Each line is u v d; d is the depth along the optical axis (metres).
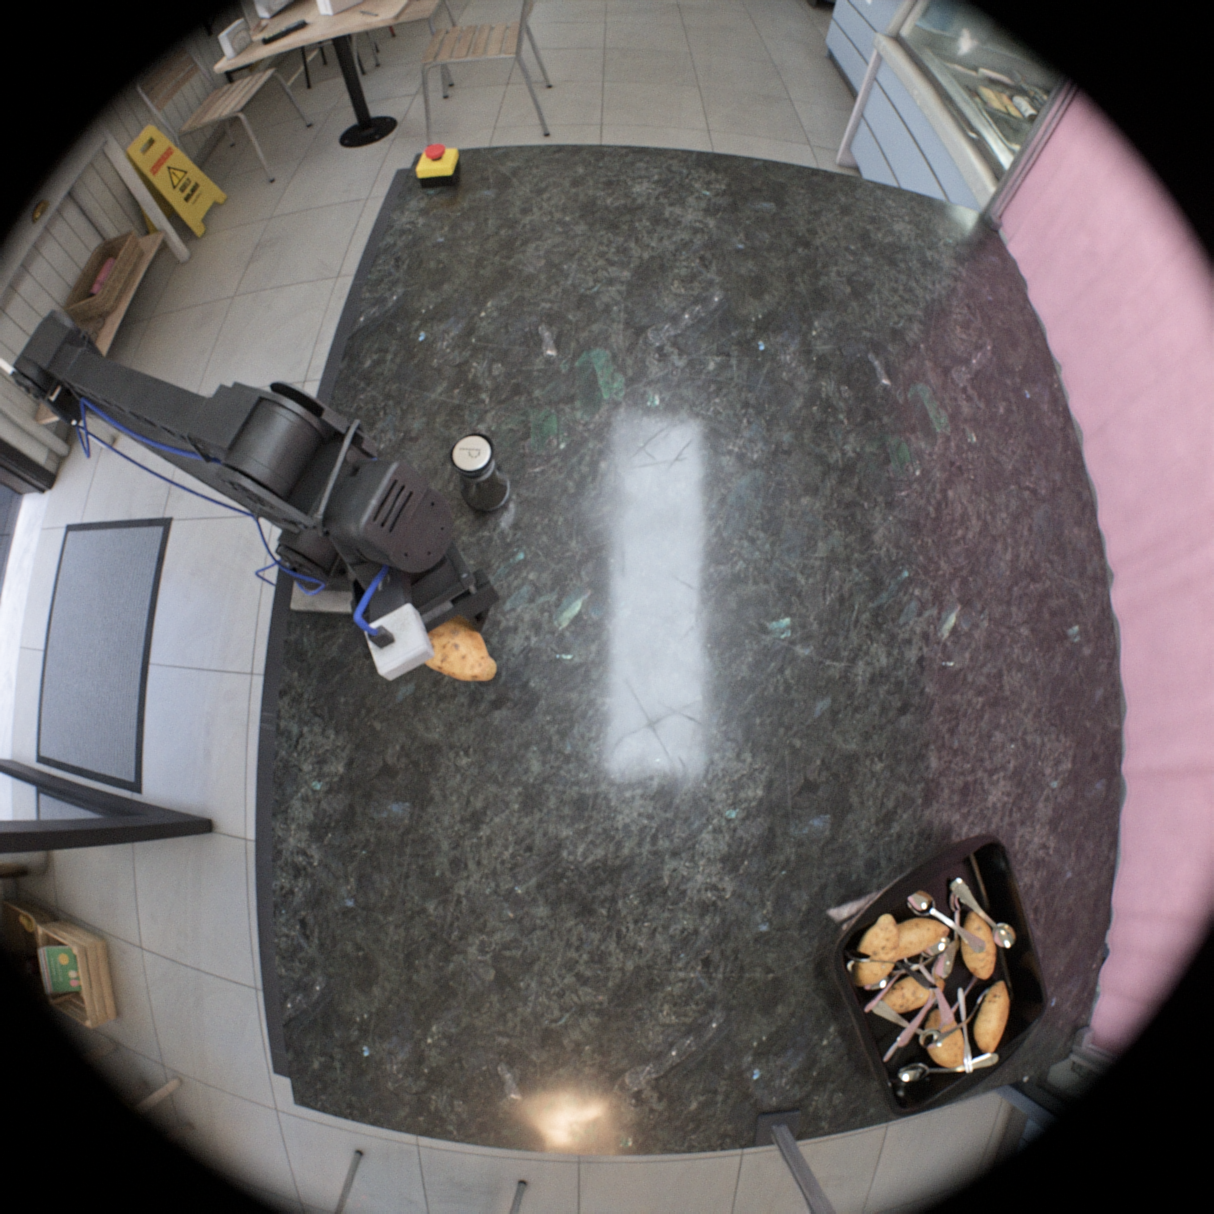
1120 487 0.766
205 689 1.462
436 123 2.064
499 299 0.902
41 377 0.395
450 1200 1.080
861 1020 0.577
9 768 1.207
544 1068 0.625
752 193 0.982
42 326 0.383
